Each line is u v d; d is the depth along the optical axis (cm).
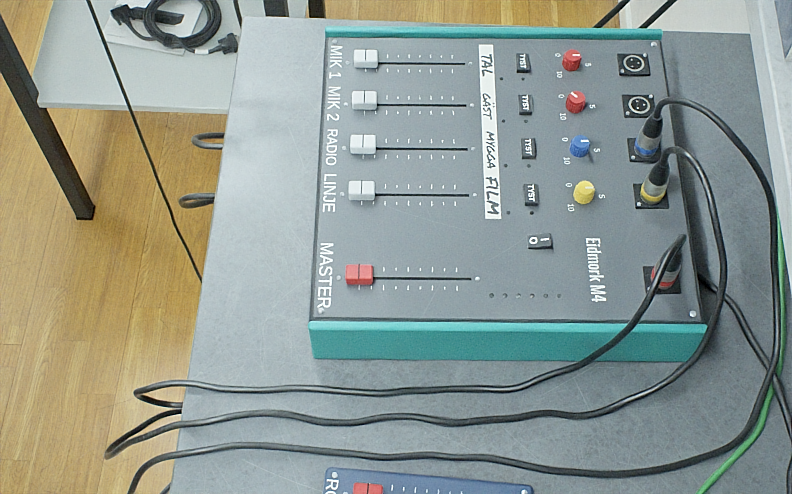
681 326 82.3
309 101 101.3
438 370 87.5
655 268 82.9
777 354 86.1
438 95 94.0
